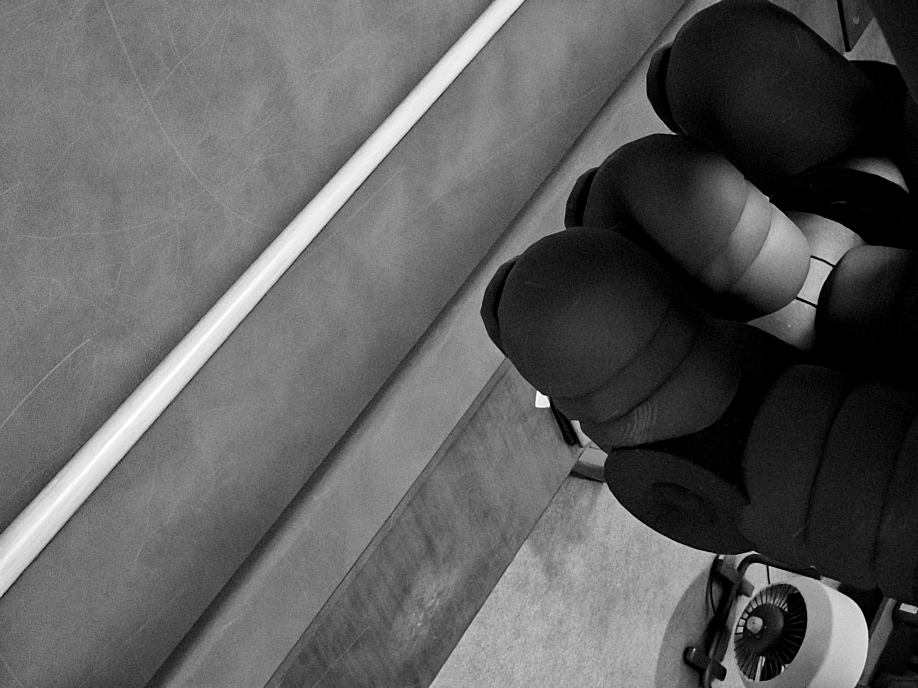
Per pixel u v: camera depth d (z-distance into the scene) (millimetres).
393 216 747
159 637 658
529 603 2389
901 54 77
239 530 691
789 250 148
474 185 801
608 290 128
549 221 795
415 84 745
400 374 737
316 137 690
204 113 629
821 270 151
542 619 2433
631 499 143
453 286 801
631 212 144
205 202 638
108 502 620
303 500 685
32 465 584
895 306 144
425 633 759
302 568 670
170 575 658
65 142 571
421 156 758
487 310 138
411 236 763
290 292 693
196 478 661
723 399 133
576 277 129
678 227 143
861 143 155
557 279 129
